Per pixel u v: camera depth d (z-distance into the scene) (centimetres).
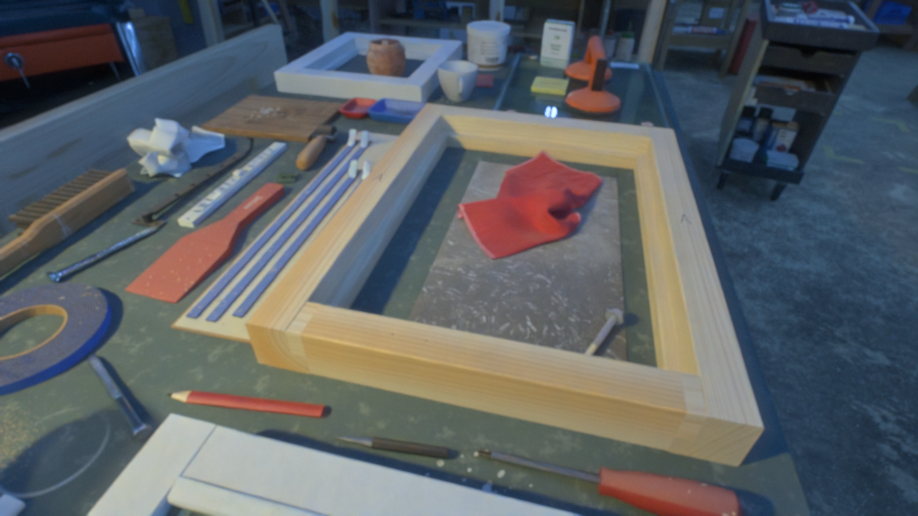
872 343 168.3
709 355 42.8
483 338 43.9
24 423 42.5
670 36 397.9
